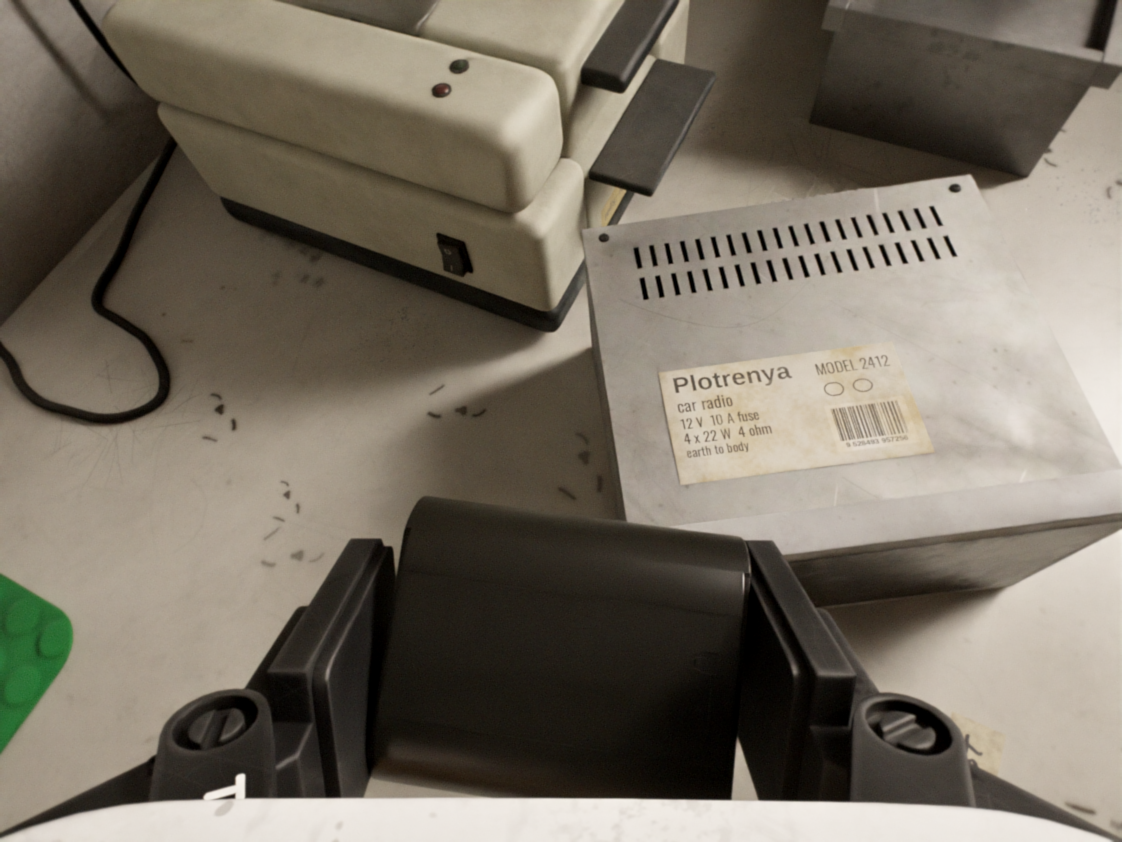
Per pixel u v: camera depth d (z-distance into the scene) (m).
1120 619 0.326
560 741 0.106
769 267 0.361
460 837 0.052
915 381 0.273
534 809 0.054
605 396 0.305
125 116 0.507
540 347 0.418
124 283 0.468
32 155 0.460
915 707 0.087
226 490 0.395
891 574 0.285
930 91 0.420
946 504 0.246
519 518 0.118
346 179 0.363
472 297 0.411
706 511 0.257
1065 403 0.264
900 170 0.451
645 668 0.107
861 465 0.260
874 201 0.316
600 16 0.318
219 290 0.458
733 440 0.269
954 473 0.255
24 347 0.452
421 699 0.108
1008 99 0.404
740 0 0.536
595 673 0.107
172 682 0.352
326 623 0.099
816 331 0.288
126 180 0.525
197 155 0.414
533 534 0.114
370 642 0.111
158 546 0.384
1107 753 0.303
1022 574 0.311
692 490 0.261
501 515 0.118
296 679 0.089
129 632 0.365
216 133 0.384
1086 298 0.399
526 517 0.118
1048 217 0.425
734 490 0.260
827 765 0.085
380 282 0.449
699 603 0.108
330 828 0.053
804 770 0.093
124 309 0.458
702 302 0.299
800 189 0.452
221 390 0.424
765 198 0.451
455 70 0.304
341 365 0.425
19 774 0.339
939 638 0.329
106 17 0.349
